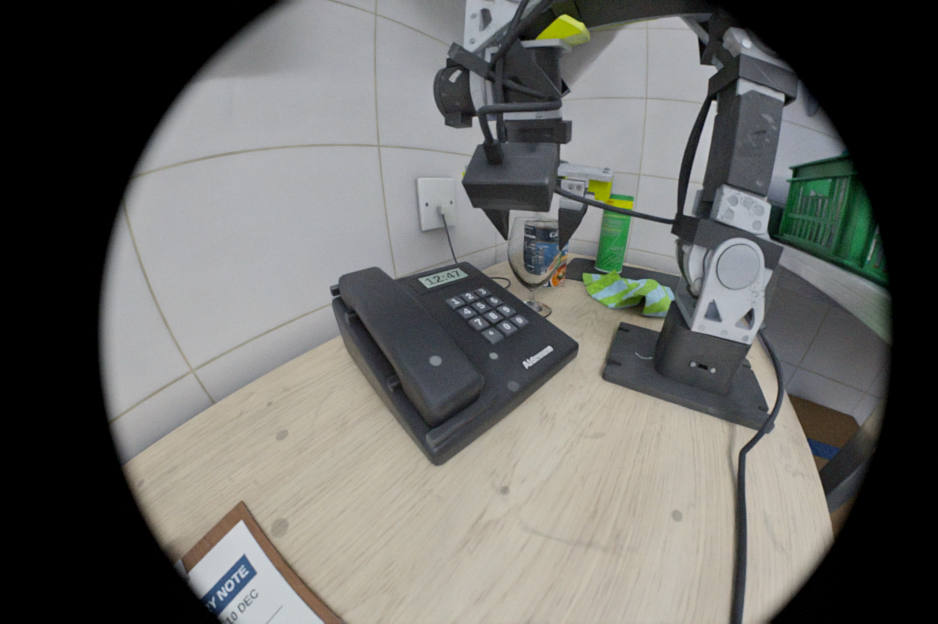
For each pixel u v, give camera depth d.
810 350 0.429
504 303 0.286
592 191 0.225
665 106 0.422
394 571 0.101
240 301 0.206
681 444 0.166
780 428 0.160
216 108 0.116
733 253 0.146
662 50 0.349
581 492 0.143
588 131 0.551
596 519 0.127
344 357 0.268
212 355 0.189
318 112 0.203
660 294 0.337
